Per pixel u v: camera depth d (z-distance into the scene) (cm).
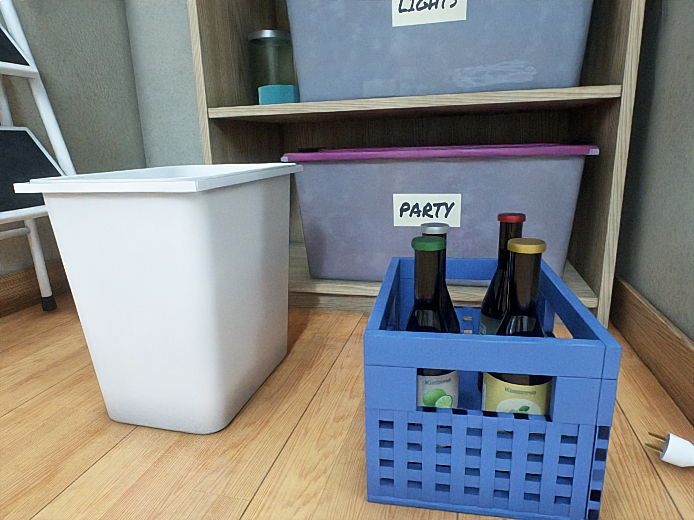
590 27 87.9
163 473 47.2
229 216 50.3
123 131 126.4
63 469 48.2
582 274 88.0
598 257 77.8
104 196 46.1
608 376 35.3
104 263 48.7
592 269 81.2
